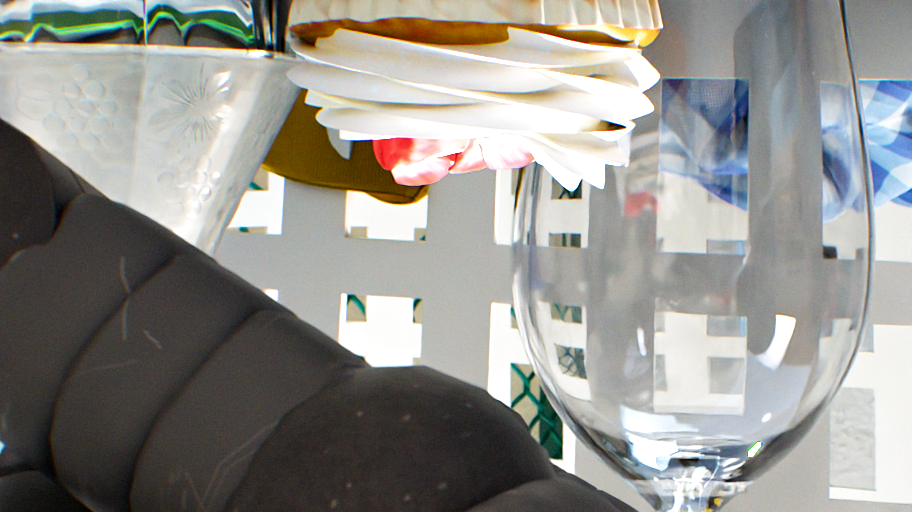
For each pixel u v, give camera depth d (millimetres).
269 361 121
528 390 1490
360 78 328
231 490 119
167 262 125
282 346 121
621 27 331
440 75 321
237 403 119
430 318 589
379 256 595
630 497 566
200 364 121
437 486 115
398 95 326
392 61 323
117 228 125
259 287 614
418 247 590
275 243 611
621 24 328
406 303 987
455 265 585
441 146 347
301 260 607
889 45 532
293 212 607
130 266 124
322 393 119
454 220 584
